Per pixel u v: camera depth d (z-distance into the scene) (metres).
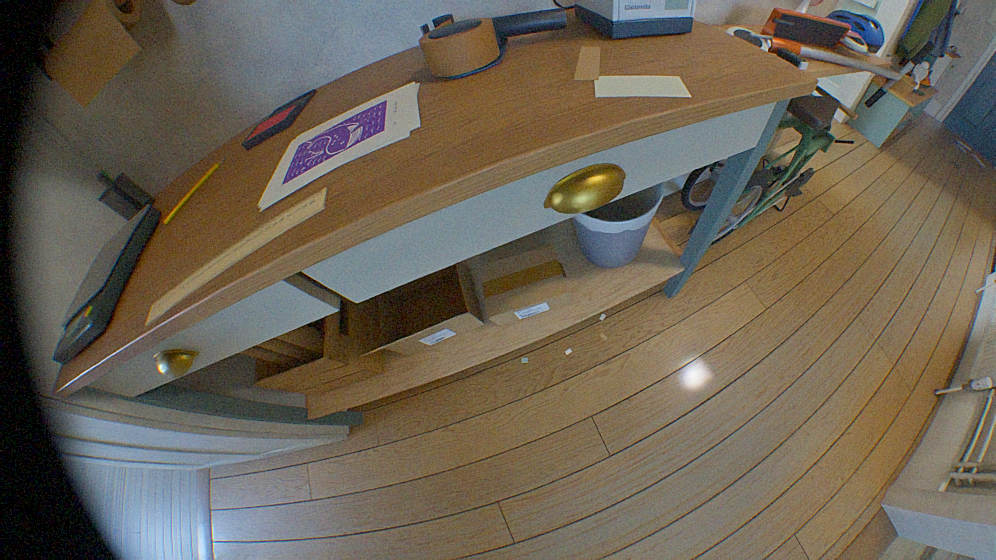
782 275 1.037
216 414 0.284
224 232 0.178
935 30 1.029
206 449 0.322
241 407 0.345
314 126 0.289
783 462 0.625
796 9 0.682
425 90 0.302
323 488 0.559
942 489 0.315
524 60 0.331
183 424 0.215
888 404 0.651
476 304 0.737
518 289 0.691
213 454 0.352
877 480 0.504
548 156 0.219
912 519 0.330
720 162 1.324
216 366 0.358
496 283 0.702
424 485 0.628
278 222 0.176
